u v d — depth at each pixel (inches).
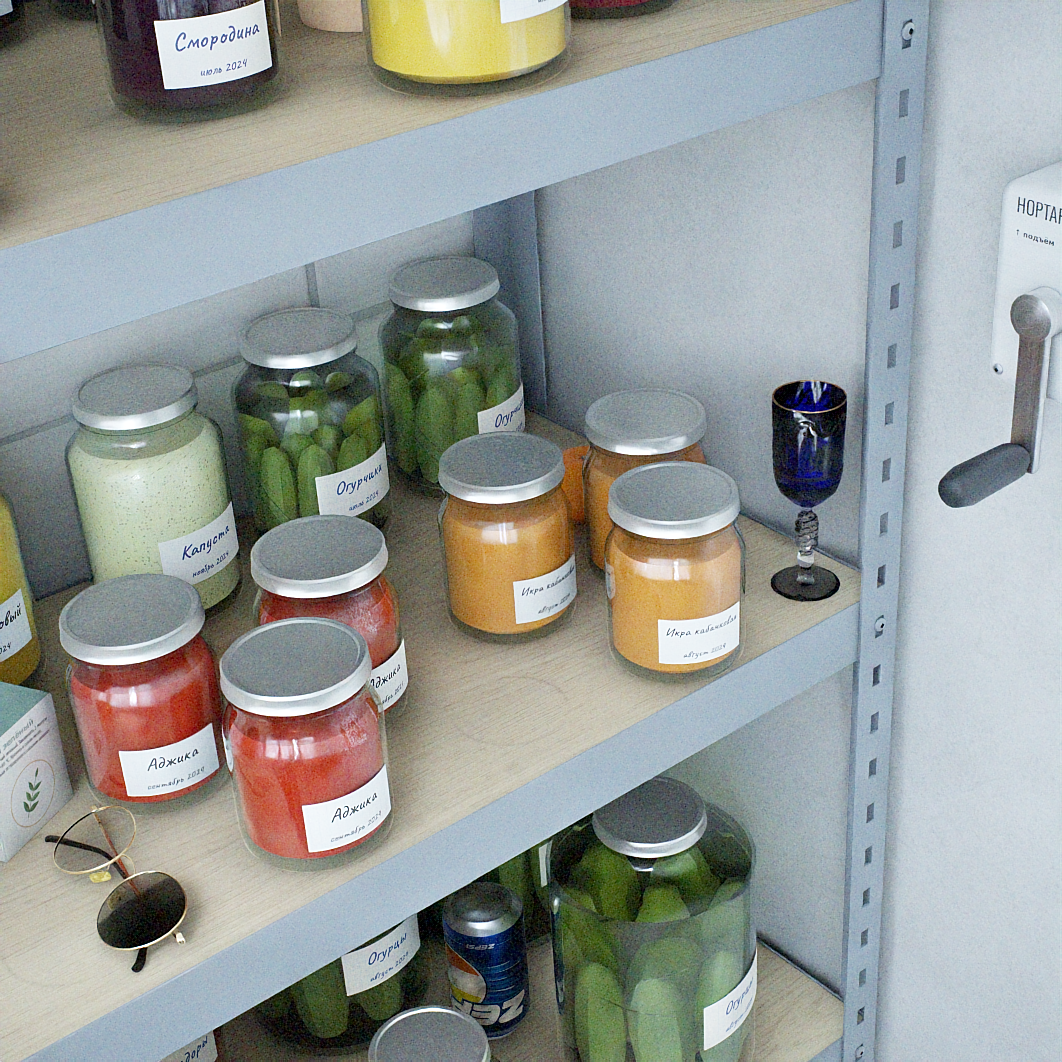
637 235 52.63
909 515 47.91
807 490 46.04
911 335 44.44
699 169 49.52
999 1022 52.50
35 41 40.37
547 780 41.88
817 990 57.11
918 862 52.79
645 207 51.89
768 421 51.02
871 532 46.37
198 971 36.98
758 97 38.21
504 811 41.30
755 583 48.61
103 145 33.38
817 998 56.81
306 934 38.61
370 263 53.95
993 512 45.50
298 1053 56.04
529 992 56.28
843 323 47.28
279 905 38.48
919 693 50.12
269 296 52.02
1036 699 46.66
